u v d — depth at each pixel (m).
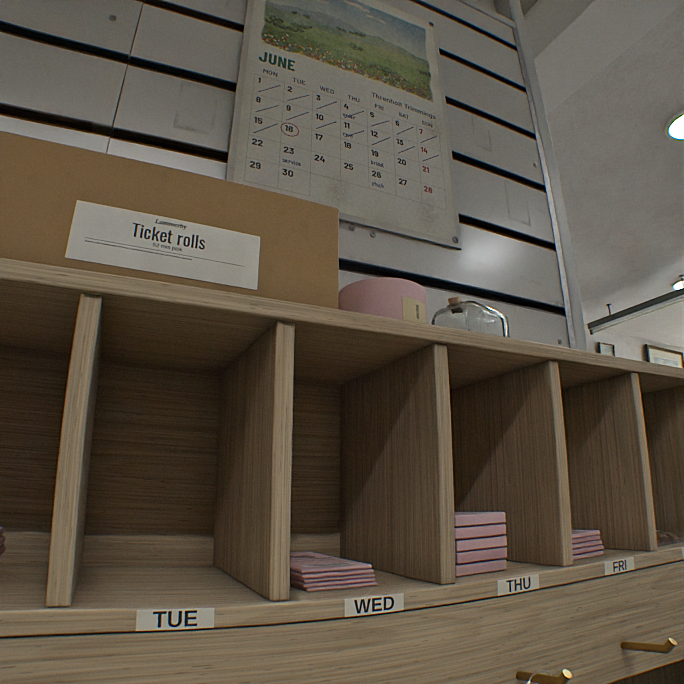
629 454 0.450
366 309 0.413
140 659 0.236
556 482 0.388
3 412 0.374
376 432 0.428
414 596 0.306
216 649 0.253
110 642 0.233
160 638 0.243
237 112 0.549
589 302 4.228
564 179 2.540
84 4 0.508
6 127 0.441
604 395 0.486
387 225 0.594
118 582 0.307
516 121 0.773
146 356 0.407
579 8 1.370
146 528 0.397
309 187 0.561
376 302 0.411
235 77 0.566
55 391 0.395
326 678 0.272
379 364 0.428
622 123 2.097
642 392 0.563
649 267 3.524
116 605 0.244
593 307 4.343
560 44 1.478
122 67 0.508
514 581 0.339
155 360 0.419
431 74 0.708
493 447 0.462
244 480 0.347
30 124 0.451
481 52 0.790
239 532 0.345
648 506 0.426
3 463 0.364
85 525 0.378
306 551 0.448
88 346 0.269
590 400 0.502
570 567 0.365
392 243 0.596
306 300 0.353
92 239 0.296
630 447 0.450
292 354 0.319
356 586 0.319
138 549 0.390
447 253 0.629
